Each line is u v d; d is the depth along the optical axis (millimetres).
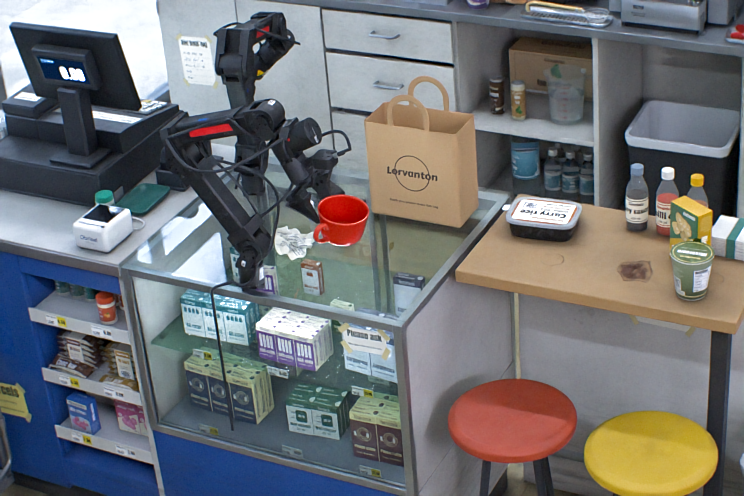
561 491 4256
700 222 3421
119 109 4163
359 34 5264
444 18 5074
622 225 3705
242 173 3966
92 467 4179
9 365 4134
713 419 3509
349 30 5275
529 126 5204
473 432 3499
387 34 5212
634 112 5378
